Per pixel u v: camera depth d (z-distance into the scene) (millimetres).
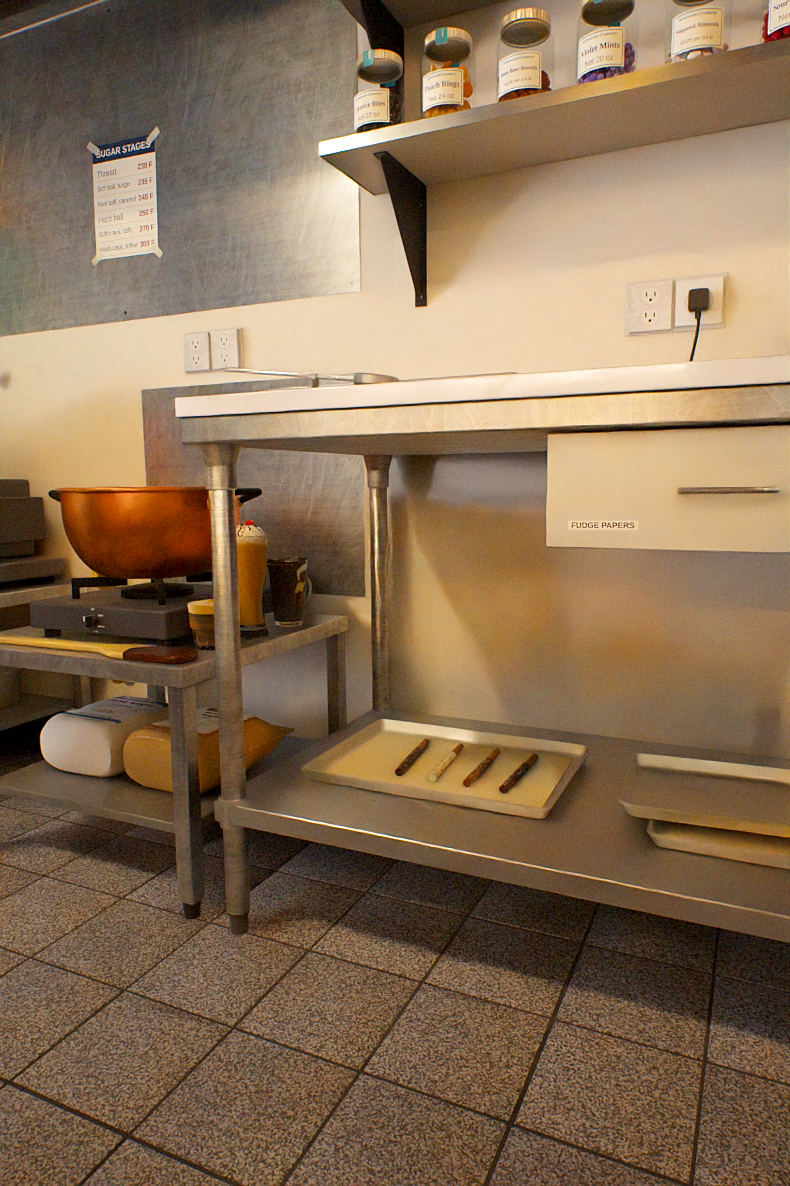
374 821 1225
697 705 1574
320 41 1731
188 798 1352
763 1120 940
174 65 1898
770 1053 1050
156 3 1897
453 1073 1020
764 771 1305
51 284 2153
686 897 996
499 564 1712
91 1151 905
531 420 980
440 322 1699
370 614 1864
